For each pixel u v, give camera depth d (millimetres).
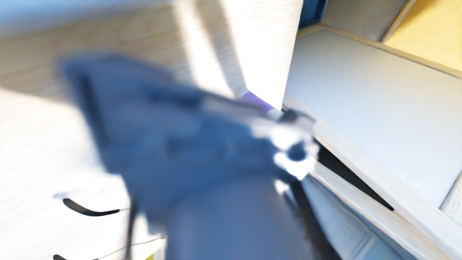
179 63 105
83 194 133
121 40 79
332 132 232
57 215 131
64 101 82
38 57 67
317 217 53
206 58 114
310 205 57
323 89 302
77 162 110
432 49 416
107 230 194
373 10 433
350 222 2100
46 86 74
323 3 472
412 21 389
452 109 256
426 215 161
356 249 1879
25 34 61
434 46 410
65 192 121
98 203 151
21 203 106
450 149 211
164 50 94
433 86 294
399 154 209
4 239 117
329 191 2436
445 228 153
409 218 167
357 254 1844
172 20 86
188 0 84
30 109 77
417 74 320
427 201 169
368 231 1977
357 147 214
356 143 223
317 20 499
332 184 277
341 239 1983
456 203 166
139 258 355
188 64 109
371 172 191
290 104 274
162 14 82
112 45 78
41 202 114
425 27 389
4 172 88
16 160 88
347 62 361
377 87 299
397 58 363
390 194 175
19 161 89
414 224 166
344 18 505
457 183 180
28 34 61
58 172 107
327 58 376
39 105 78
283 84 205
